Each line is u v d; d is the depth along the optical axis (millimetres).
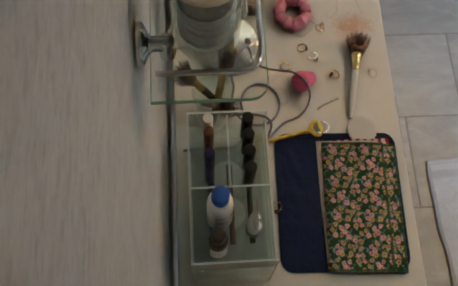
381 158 1129
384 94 1191
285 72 1199
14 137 195
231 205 885
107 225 380
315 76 1174
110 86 417
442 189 1929
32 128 217
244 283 1047
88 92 331
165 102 592
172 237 1209
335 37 1233
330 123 1164
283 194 1105
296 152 1136
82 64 317
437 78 2084
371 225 1081
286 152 1135
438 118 2029
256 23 588
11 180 191
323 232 1083
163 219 943
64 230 261
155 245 762
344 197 1098
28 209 208
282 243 1072
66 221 265
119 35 479
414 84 2072
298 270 1057
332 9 1257
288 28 1218
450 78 2087
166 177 1073
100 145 364
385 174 1118
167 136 1163
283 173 1120
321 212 1096
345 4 1263
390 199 1105
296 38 1228
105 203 375
